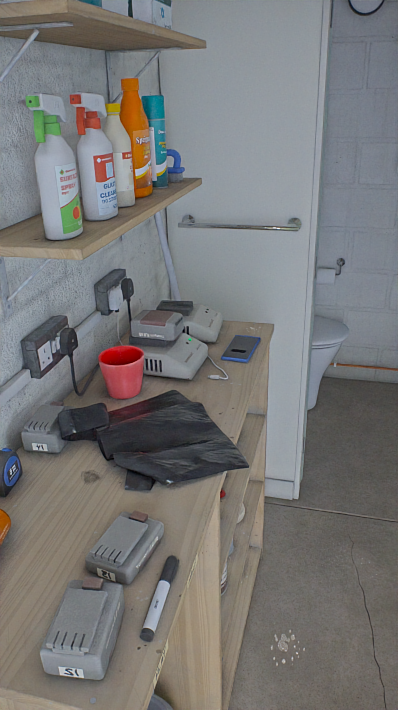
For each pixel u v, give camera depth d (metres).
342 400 3.080
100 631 0.666
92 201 1.028
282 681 1.620
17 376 1.096
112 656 0.688
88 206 1.034
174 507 0.935
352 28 2.531
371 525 2.195
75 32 0.945
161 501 0.950
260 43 1.647
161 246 1.809
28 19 0.764
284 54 1.644
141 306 1.805
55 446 1.069
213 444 1.076
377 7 2.438
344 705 1.550
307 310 1.972
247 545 1.625
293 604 1.867
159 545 0.857
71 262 1.309
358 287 3.051
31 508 0.942
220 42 1.673
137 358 1.300
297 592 1.912
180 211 1.936
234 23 1.641
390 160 2.732
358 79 2.615
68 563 0.829
